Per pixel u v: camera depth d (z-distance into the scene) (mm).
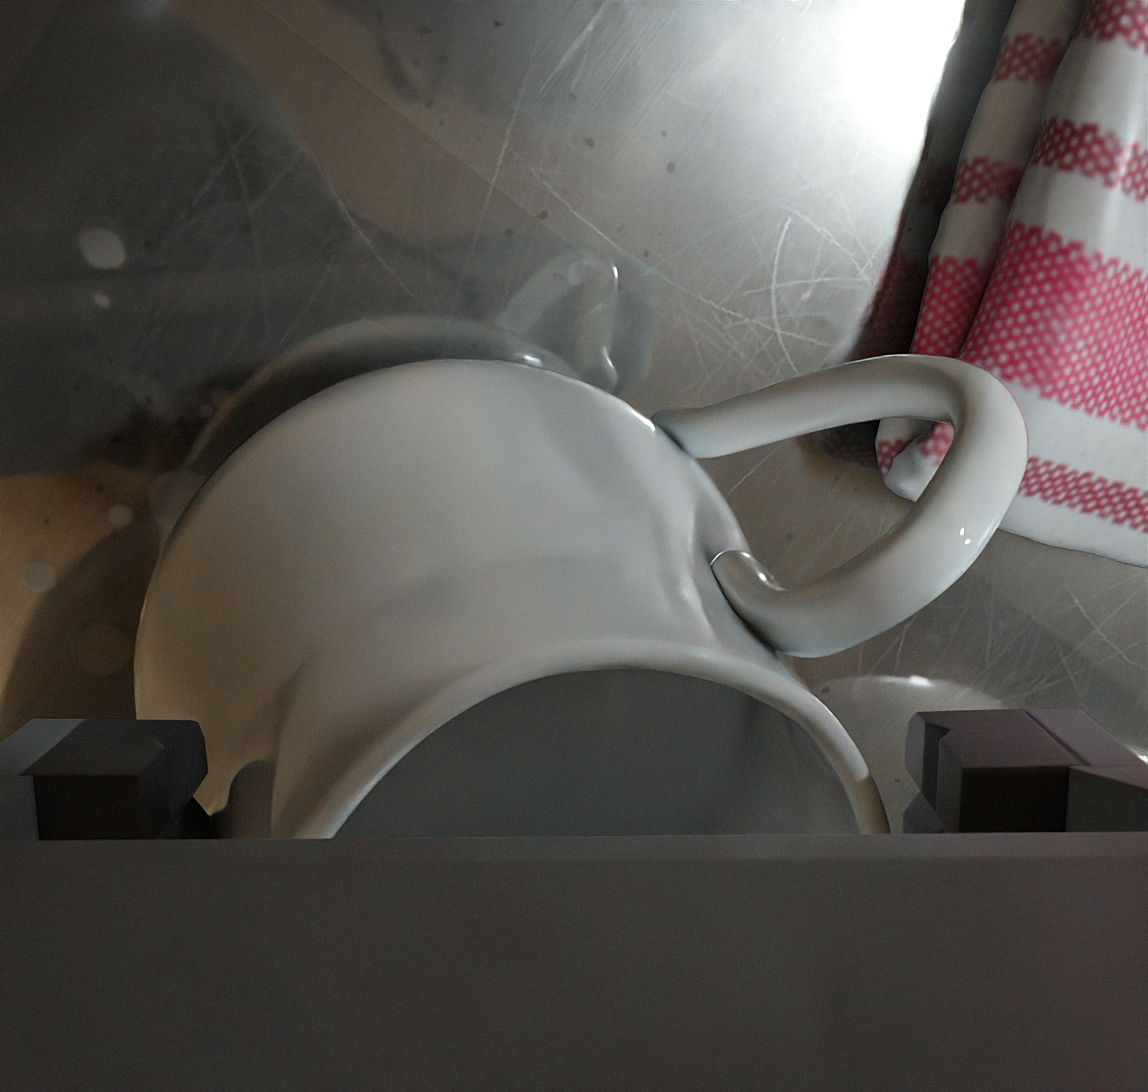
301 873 62
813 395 145
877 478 208
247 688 122
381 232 180
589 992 51
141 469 182
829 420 146
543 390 157
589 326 191
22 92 166
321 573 127
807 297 197
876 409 138
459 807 200
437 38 175
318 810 97
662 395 196
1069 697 229
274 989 52
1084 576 222
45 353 175
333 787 98
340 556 128
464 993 51
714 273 193
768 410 152
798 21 185
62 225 171
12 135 167
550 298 188
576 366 192
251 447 157
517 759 201
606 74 181
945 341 193
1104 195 176
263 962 54
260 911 58
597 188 185
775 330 197
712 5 182
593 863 62
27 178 169
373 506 134
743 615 124
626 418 161
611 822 197
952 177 197
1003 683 225
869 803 113
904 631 217
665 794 194
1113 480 194
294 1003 51
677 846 65
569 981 52
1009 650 223
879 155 193
